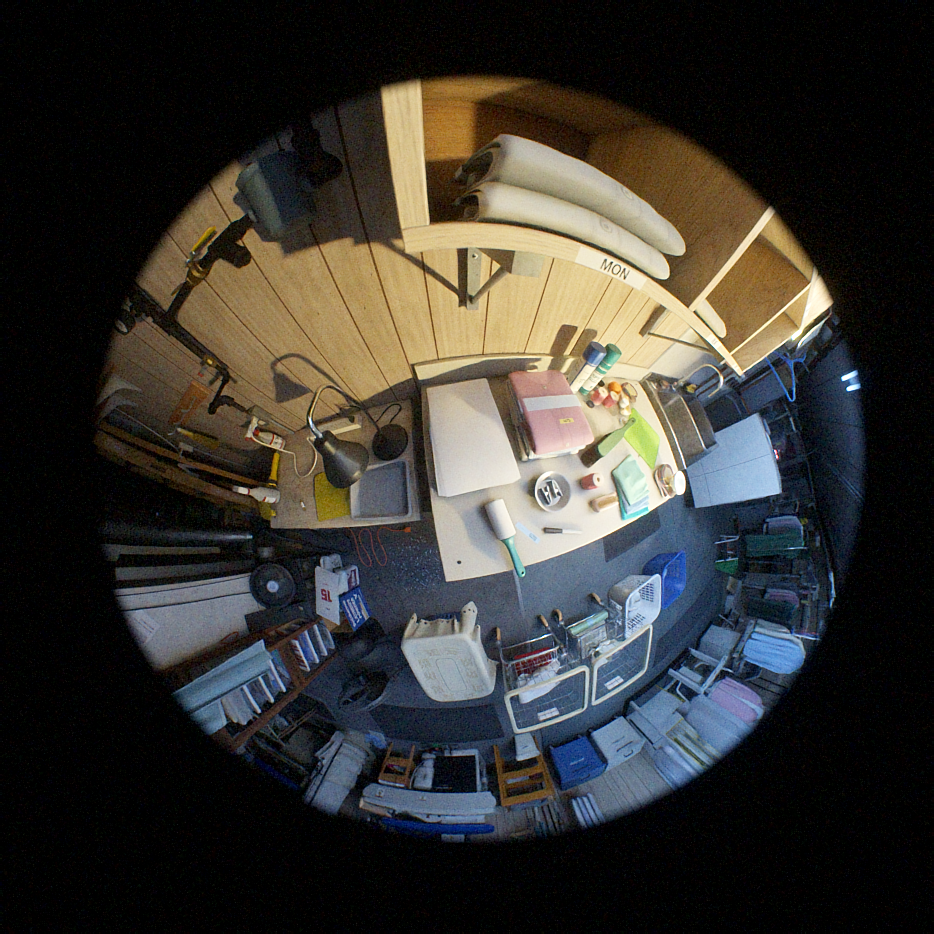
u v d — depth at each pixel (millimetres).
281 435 588
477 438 488
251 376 254
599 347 393
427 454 519
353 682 447
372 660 805
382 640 905
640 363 593
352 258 157
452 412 510
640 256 52
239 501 581
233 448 460
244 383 253
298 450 577
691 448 699
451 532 456
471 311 368
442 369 538
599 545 1251
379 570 1123
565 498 474
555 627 1017
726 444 782
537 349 532
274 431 537
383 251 169
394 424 611
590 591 1119
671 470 495
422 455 1212
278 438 536
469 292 293
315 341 297
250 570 479
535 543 455
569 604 1087
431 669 610
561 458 535
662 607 757
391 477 568
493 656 922
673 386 712
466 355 524
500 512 429
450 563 429
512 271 101
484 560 436
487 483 453
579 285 287
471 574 422
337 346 346
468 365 544
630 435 581
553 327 438
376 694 424
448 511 473
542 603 1097
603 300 320
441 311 352
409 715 548
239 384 241
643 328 386
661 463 556
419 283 264
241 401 295
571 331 452
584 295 315
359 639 703
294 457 559
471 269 238
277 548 1028
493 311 376
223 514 702
